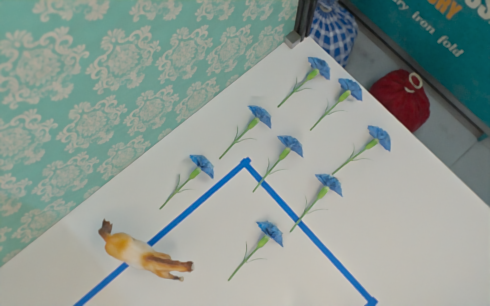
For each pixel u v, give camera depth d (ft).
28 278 3.061
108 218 3.188
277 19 3.205
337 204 3.227
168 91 2.861
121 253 2.711
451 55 5.825
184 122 3.412
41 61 1.858
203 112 3.438
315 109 3.450
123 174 3.286
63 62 1.957
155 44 2.354
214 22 2.612
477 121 6.264
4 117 1.958
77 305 3.009
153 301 3.020
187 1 2.264
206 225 3.177
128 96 2.561
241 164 3.313
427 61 6.284
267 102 3.466
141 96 2.666
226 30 2.790
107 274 3.072
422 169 3.310
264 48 3.443
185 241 3.142
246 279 3.066
